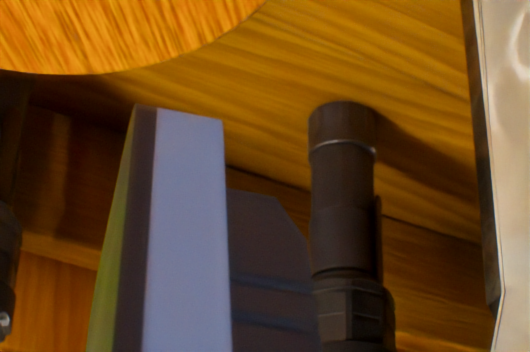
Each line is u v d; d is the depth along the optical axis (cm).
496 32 15.1
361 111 44.2
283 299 7.1
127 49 21.4
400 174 48.9
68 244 42.7
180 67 42.8
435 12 39.6
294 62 42.3
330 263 40.3
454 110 44.7
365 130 43.8
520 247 13.2
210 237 6.8
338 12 39.7
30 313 42.8
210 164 7.6
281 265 7.5
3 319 34.6
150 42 21.2
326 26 40.4
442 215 51.9
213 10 20.4
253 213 7.9
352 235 40.9
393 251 51.0
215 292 6.4
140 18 20.6
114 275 6.7
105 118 45.9
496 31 15.1
